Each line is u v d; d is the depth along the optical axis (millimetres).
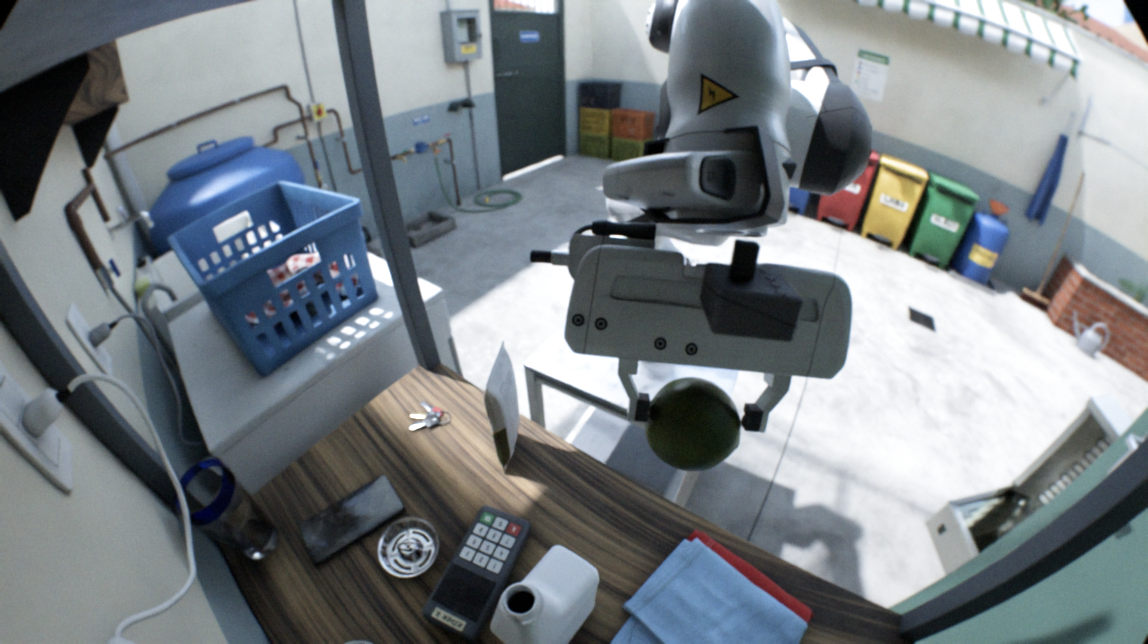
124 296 683
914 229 2793
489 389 445
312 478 535
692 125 221
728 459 1463
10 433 124
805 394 1699
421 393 674
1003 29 1416
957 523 979
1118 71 1015
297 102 1885
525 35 3254
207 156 1277
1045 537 189
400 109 2648
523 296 2302
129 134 1253
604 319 263
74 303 353
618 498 527
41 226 297
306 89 2014
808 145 267
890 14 2160
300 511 490
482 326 2098
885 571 1043
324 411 681
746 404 283
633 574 445
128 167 1266
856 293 2350
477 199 3460
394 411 643
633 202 233
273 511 485
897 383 1720
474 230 2995
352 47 372
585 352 270
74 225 433
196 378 621
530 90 3644
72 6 86
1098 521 137
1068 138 1625
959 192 2239
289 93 1908
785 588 412
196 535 385
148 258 1021
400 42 2368
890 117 2666
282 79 1856
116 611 148
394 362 791
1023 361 1790
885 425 1528
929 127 2478
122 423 297
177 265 1142
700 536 462
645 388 838
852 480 1340
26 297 178
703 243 695
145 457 323
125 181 1272
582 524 499
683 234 695
